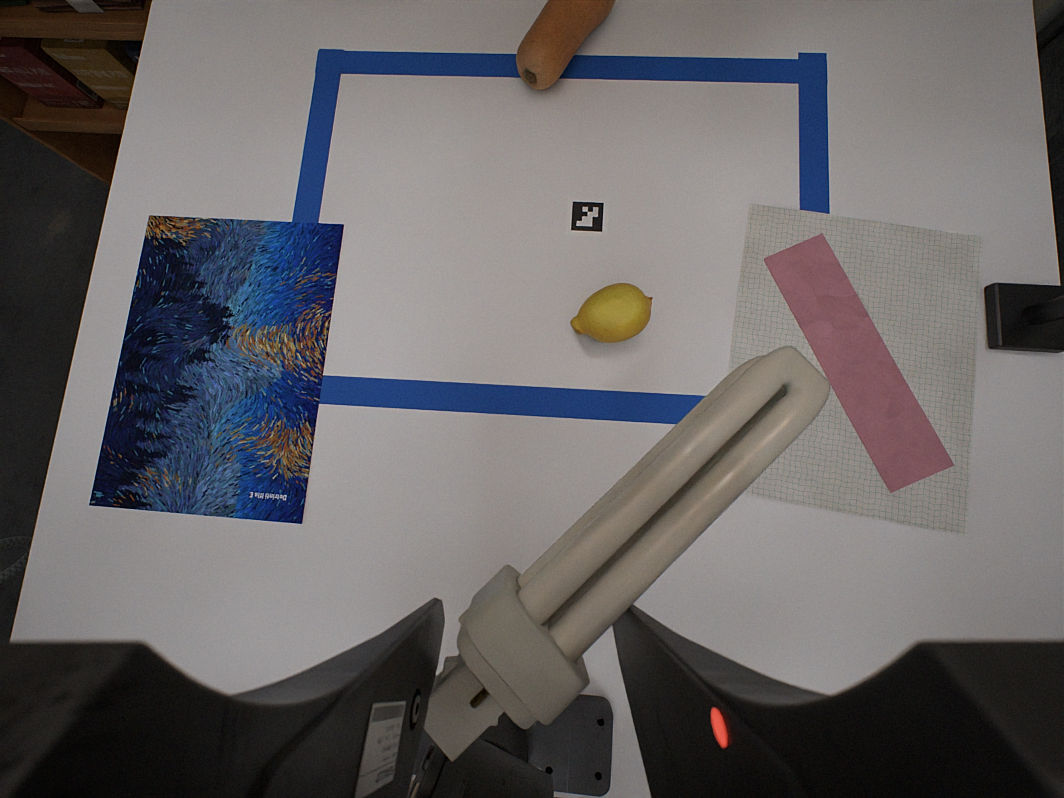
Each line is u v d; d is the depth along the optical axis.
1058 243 1.285
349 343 0.433
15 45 0.930
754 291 0.421
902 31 0.453
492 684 0.114
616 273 0.430
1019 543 0.379
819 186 0.433
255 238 0.453
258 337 0.438
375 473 0.414
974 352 0.403
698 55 0.460
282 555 0.407
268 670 0.393
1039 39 1.362
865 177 0.432
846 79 0.448
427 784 0.257
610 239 0.436
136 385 0.437
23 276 1.462
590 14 0.429
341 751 0.069
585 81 0.462
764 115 0.447
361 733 0.077
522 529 0.400
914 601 0.376
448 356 0.426
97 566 0.414
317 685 0.072
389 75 0.474
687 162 0.443
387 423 0.420
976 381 0.399
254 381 0.431
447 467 0.411
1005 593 0.374
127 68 0.965
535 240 0.439
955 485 0.387
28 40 0.937
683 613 0.383
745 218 0.432
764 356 0.134
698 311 0.421
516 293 0.432
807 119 0.443
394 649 0.093
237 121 0.475
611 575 0.124
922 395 0.399
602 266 0.432
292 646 0.395
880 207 0.427
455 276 0.438
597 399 0.413
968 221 0.421
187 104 0.481
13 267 1.468
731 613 0.382
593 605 0.121
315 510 0.411
